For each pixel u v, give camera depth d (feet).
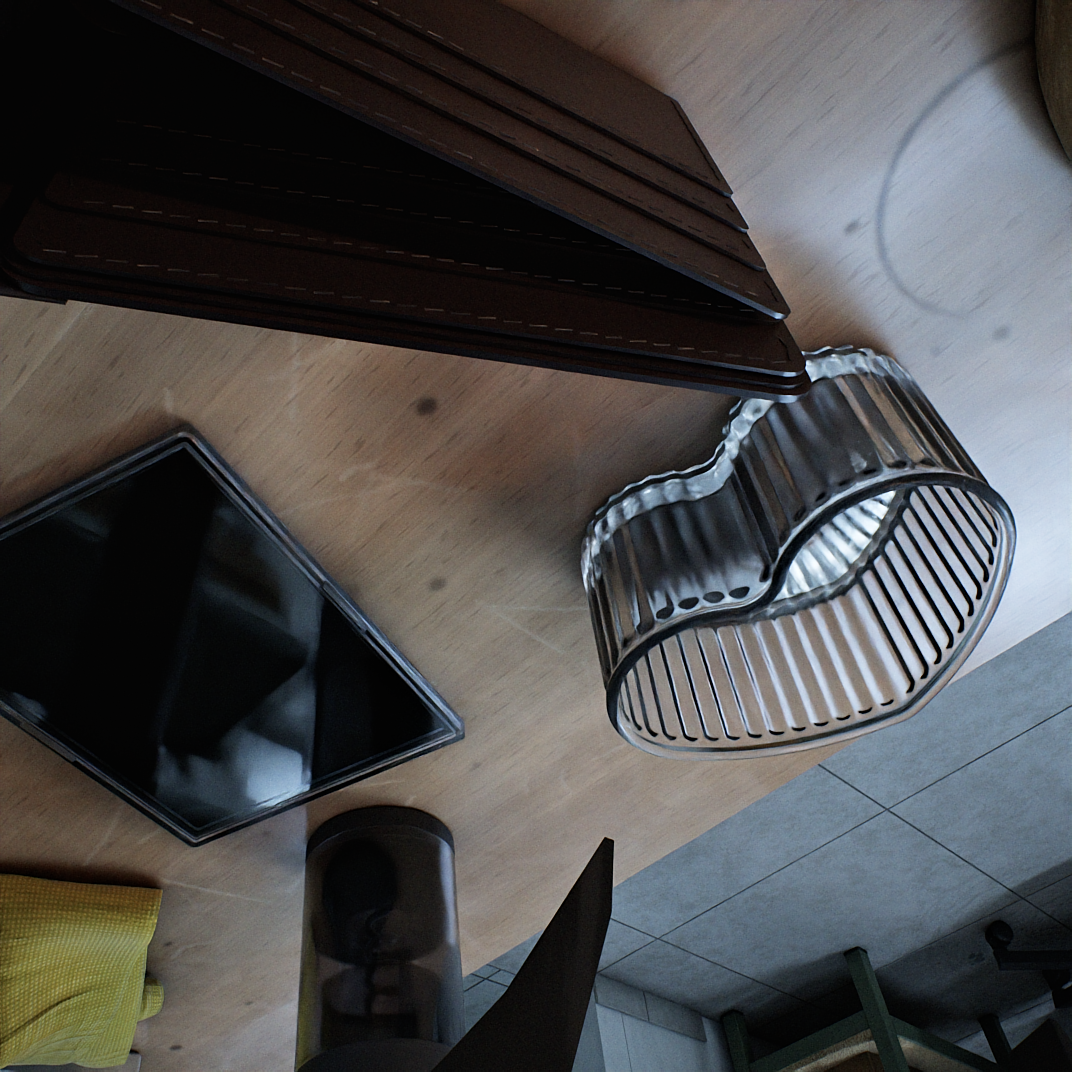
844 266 0.748
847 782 6.464
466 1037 0.365
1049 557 0.980
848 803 6.615
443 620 0.939
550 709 1.041
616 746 1.095
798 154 0.689
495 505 0.857
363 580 0.895
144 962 1.226
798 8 0.628
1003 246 0.753
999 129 0.694
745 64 0.646
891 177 0.707
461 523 0.866
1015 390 0.842
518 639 0.967
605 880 0.473
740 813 6.542
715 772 1.148
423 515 0.855
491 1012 0.380
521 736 1.064
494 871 1.228
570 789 1.136
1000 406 0.852
